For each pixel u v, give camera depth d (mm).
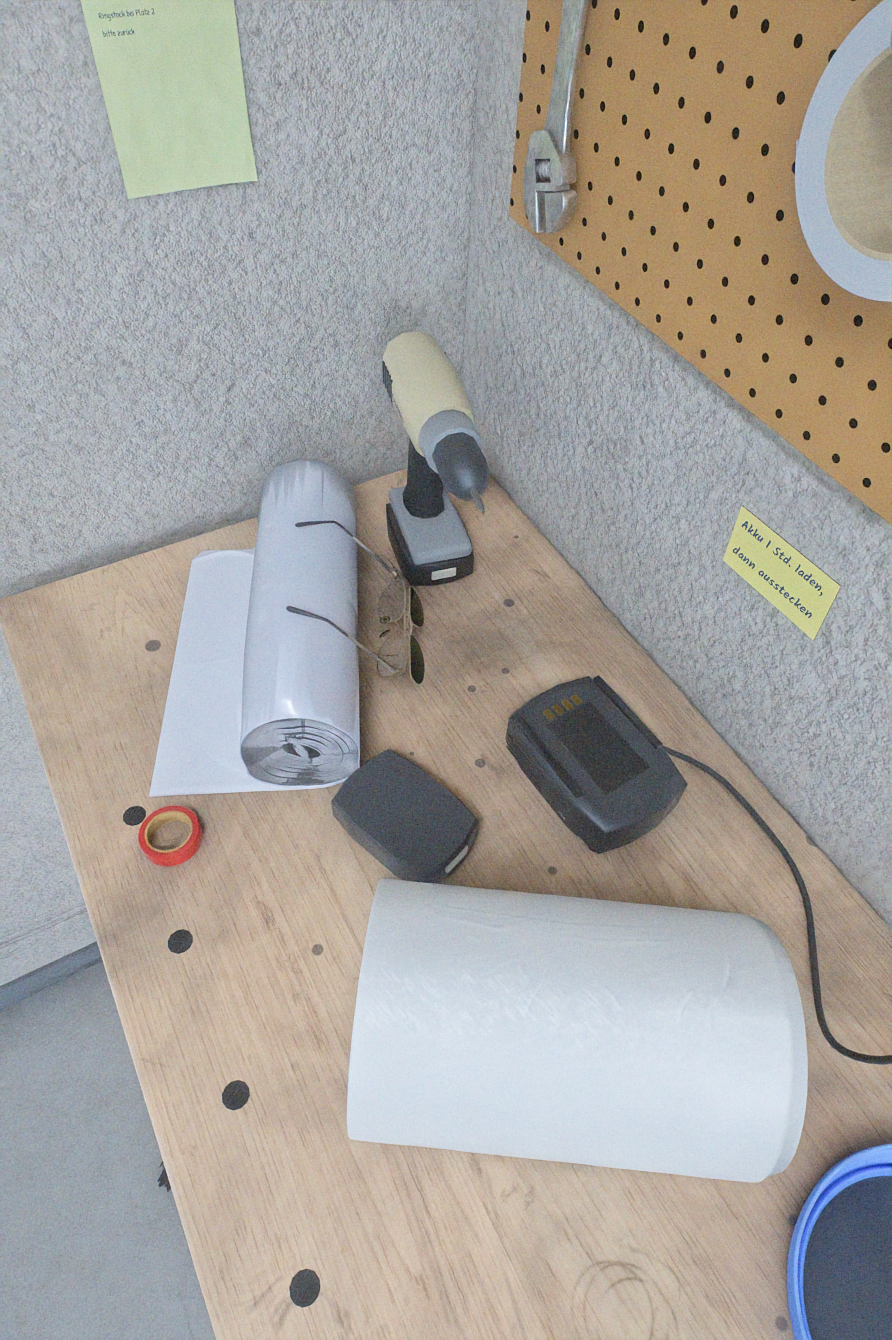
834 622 599
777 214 490
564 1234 532
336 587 734
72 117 611
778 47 453
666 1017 466
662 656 810
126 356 754
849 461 509
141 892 658
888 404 472
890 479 489
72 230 662
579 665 811
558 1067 460
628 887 674
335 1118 567
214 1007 607
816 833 704
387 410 942
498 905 519
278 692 649
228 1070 583
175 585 857
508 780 731
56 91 596
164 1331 1202
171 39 604
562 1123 464
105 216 666
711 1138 462
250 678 677
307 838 691
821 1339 503
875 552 545
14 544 833
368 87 694
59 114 606
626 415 721
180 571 869
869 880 668
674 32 508
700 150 522
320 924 647
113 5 575
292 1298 508
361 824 665
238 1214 532
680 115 526
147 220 683
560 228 642
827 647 614
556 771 679
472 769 736
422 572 847
